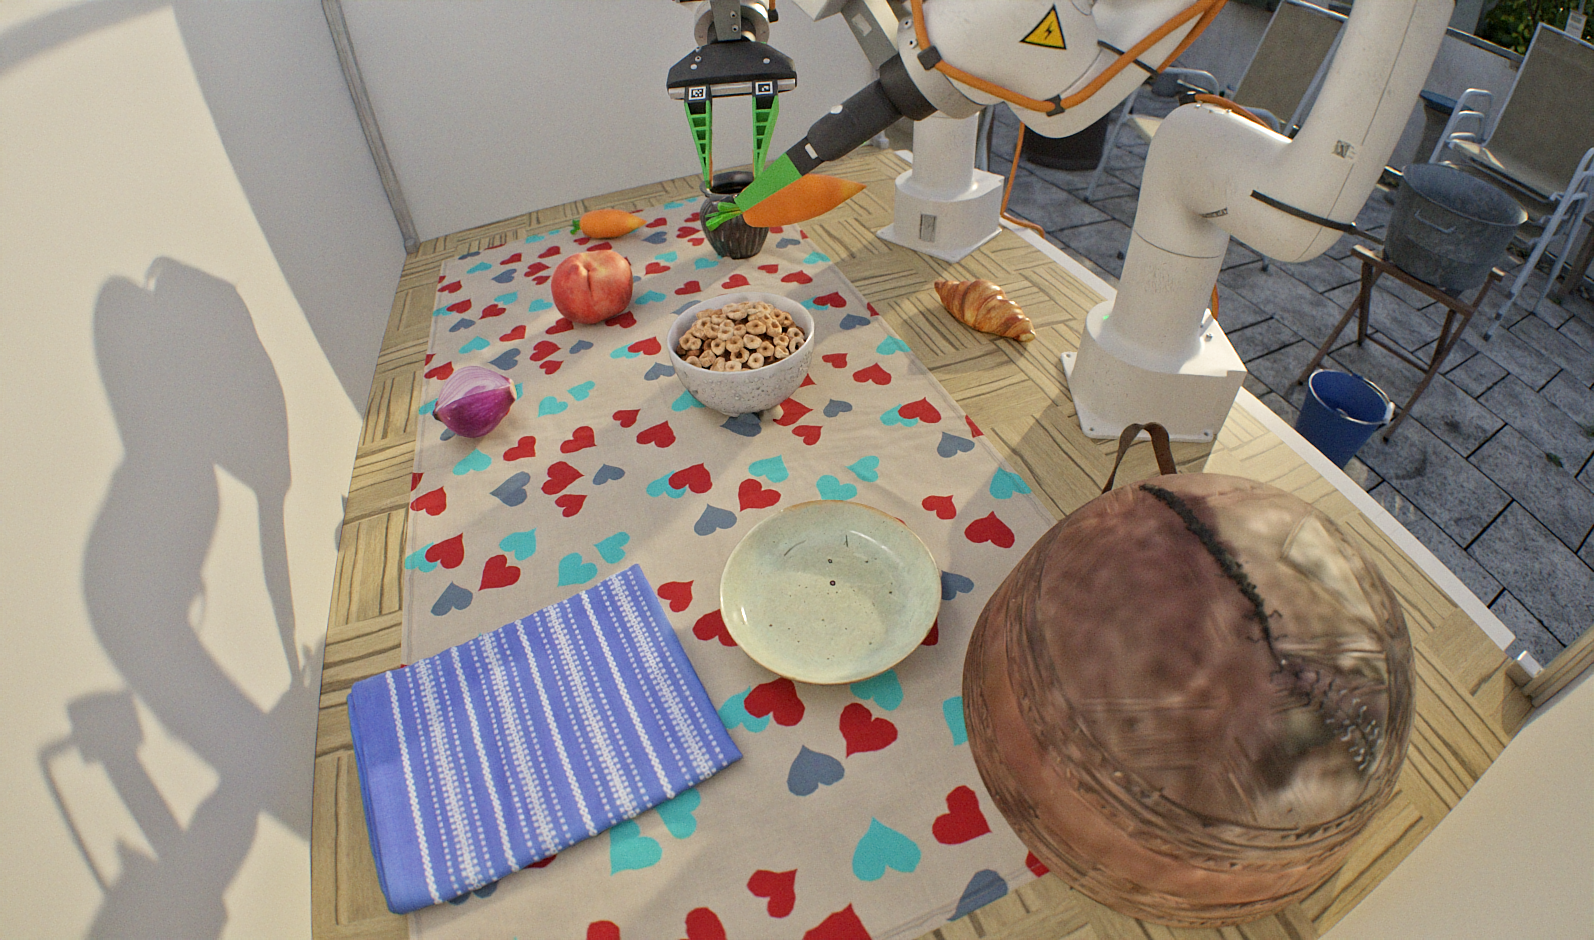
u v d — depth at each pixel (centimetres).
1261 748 25.0
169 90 35.1
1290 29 205.7
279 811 31.9
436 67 83.7
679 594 48.0
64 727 18.3
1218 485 34.7
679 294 79.7
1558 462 154.6
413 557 51.1
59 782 16.8
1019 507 52.6
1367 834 31.2
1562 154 181.0
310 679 41.1
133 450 28.4
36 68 20.2
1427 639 40.1
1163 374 52.9
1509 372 189.8
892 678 42.4
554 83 92.2
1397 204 145.4
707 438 60.3
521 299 81.6
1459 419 171.9
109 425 26.6
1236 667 26.6
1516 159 199.7
